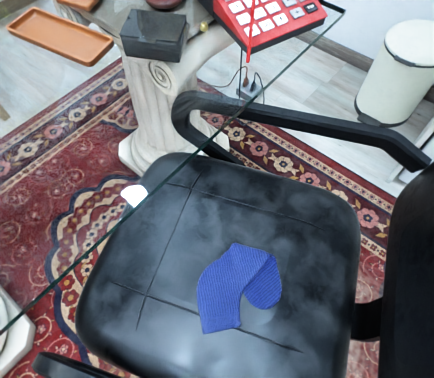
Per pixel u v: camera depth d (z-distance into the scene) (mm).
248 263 720
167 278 722
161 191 836
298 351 655
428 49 1308
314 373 641
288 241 758
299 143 1567
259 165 1510
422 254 557
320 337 670
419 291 533
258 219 786
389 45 1357
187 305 694
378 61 1441
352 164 1511
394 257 646
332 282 722
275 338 664
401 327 548
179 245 757
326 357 654
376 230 1348
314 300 702
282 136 1589
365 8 1602
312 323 680
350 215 806
